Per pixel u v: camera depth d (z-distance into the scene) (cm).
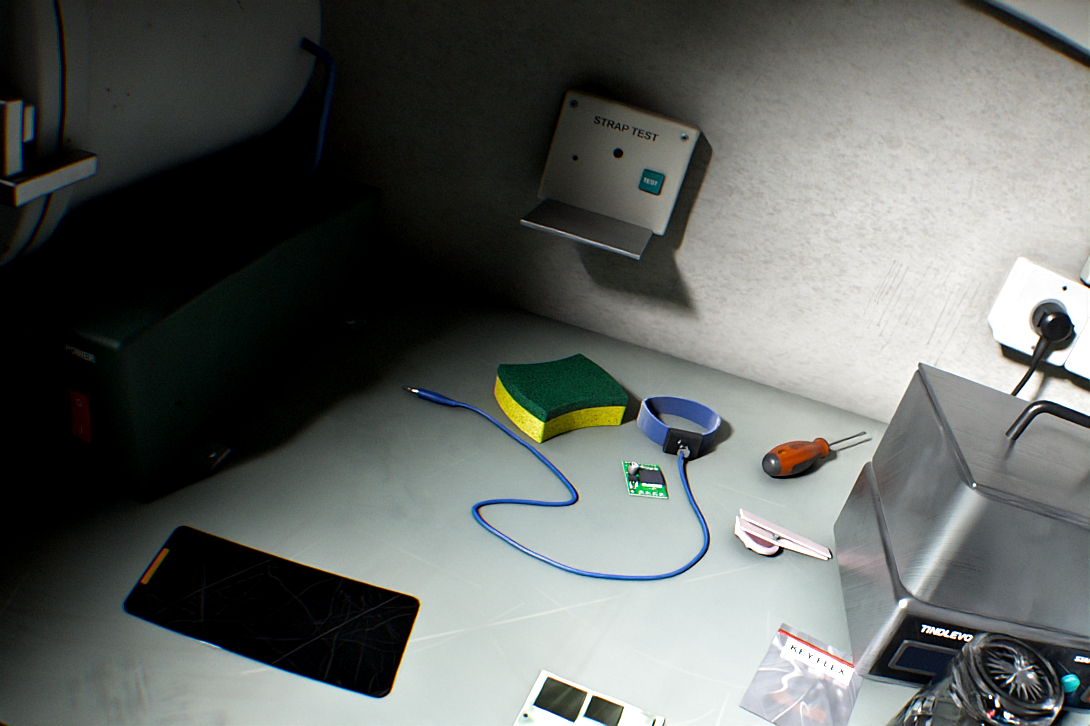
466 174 60.2
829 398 75.2
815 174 63.4
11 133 16.2
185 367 31.6
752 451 61.7
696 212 64.4
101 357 25.0
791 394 73.9
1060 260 69.1
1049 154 63.6
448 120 57.4
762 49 57.3
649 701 36.2
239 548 31.4
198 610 27.2
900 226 66.5
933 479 39.9
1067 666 43.3
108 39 21.5
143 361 27.3
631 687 36.5
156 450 30.2
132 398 27.0
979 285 70.0
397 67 54.1
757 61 57.8
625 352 67.9
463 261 64.4
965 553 37.8
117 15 21.6
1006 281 69.5
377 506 39.1
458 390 52.2
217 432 37.0
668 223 63.5
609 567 43.5
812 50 57.7
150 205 35.9
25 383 24.5
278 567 31.9
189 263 32.8
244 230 38.5
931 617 40.0
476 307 64.1
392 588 34.8
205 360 33.7
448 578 37.3
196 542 30.1
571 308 68.0
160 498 30.8
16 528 23.3
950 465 38.4
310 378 45.6
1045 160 63.9
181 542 29.5
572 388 53.7
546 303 67.5
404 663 31.5
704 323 70.0
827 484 61.8
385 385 48.9
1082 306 67.1
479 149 59.2
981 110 61.2
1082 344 69.2
